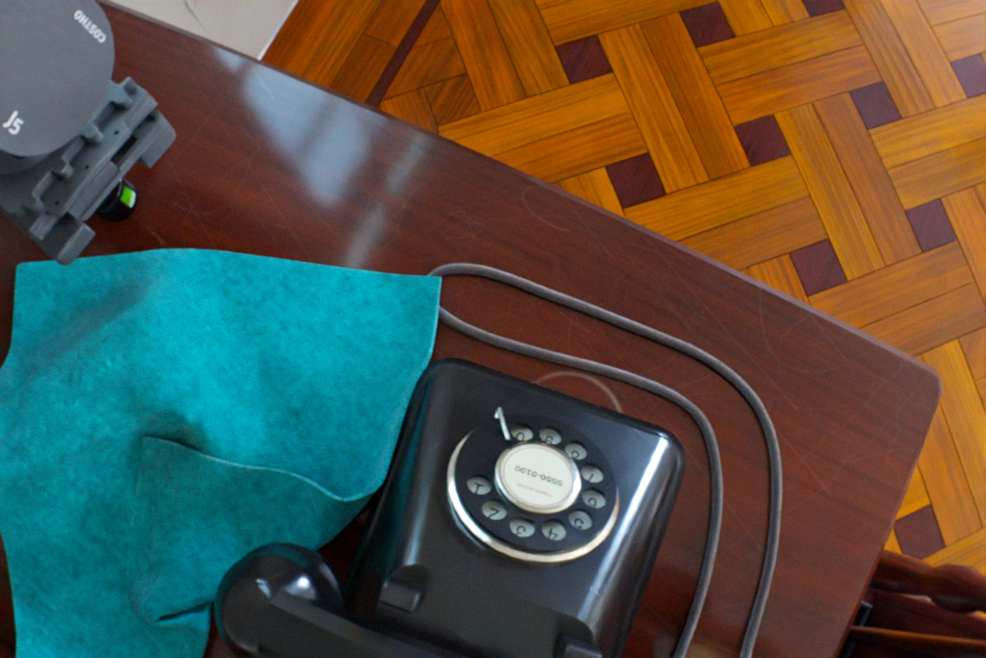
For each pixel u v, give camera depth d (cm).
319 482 43.1
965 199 126.1
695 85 129.5
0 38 20.7
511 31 131.3
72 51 23.4
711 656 41.5
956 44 131.7
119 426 42.0
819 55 130.8
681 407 43.8
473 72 129.9
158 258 45.1
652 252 45.7
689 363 44.6
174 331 42.9
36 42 21.9
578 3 132.4
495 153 127.2
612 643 38.1
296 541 41.9
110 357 41.8
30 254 45.8
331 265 45.6
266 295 45.0
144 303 42.8
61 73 23.4
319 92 47.6
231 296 45.0
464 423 39.7
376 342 44.5
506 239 45.9
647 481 39.4
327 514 41.0
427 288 44.5
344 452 43.4
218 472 41.5
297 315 44.8
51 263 45.4
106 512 42.7
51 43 22.5
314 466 43.2
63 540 42.3
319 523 41.5
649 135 127.8
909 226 125.1
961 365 120.8
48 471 41.8
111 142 32.2
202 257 45.4
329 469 43.2
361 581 38.6
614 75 129.8
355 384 44.1
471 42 130.9
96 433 41.8
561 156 127.1
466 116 128.4
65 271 45.3
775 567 42.4
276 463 42.8
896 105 129.2
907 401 44.1
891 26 132.2
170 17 101.3
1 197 31.3
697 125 128.2
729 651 41.6
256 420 43.2
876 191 126.2
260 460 42.3
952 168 127.1
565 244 45.8
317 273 45.2
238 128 47.2
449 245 45.8
